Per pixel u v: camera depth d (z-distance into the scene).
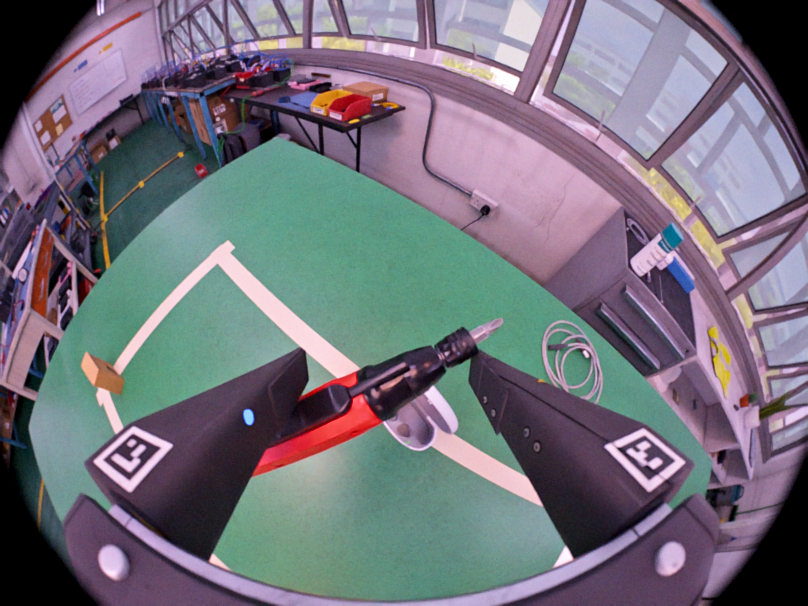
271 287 0.378
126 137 2.132
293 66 1.047
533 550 0.231
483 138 0.991
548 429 0.057
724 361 0.519
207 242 0.399
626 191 0.724
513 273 0.464
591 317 0.757
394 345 0.366
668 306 0.541
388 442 0.302
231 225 0.425
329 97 0.909
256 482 0.244
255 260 0.396
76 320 0.246
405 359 0.109
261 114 1.725
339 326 0.366
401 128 1.199
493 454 0.308
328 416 0.097
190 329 0.320
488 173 1.117
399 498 0.267
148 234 0.386
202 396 0.060
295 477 0.259
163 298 0.332
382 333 0.371
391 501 0.264
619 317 0.670
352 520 0.244
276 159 0.540
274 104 0.938
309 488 0.256
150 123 2.325
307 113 0.885
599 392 0.367
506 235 1.321
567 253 1.133
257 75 1.000
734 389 0.486
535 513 0.265
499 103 0.829
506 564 0.220
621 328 0.653
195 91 0.924
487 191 1.198
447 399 0.339
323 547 0.217
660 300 0.542
